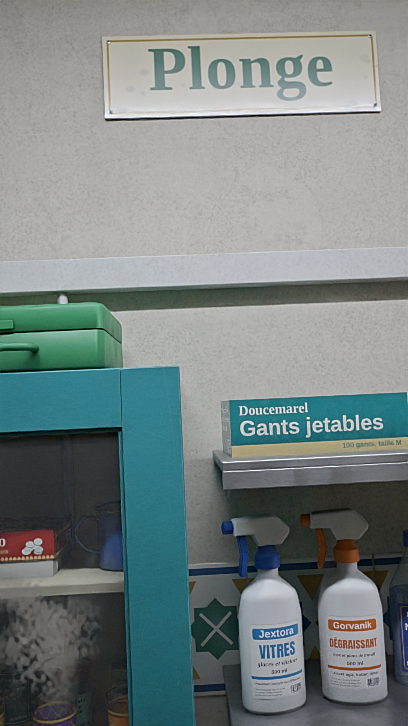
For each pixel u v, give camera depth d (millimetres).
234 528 854
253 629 836
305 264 1028
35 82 1072
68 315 806
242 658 846
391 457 796
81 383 769
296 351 1054
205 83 1077
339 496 1039
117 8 1087
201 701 1001
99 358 804
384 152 1085
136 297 1051
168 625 751
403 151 1086
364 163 1082
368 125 1088
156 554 757
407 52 1100
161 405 770
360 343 1059
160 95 1072
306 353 1054
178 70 1076
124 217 1060
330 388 1051
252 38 1086
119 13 1087
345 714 823
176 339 1048
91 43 1081
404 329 1063
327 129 1085
